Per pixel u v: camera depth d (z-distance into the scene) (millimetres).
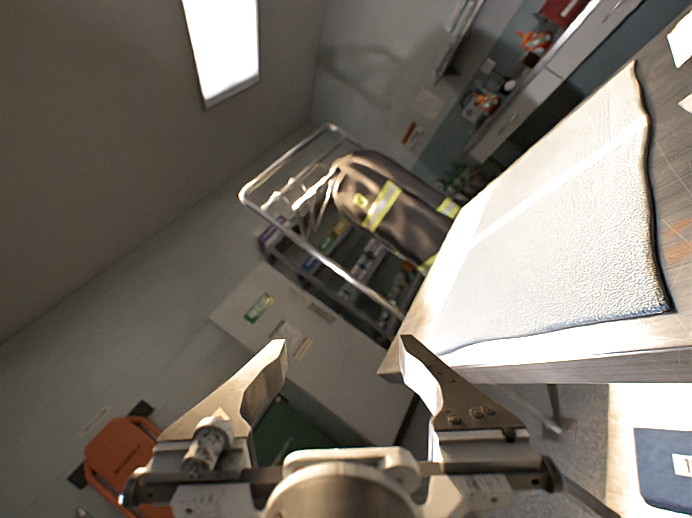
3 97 1180
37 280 1823
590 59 1910
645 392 758
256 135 2905
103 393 1926
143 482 111
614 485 692
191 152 2277
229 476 110
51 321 2022
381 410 2014
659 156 307
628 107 423
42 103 1298
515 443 114
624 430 745
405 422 2070
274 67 2497
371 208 1306
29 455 1707
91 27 1280
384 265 3023
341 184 1343
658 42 486
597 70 1929
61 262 1890
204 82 1964
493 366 337
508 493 102
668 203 258
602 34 1416
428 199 1138
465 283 545
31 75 1211
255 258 2655
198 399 2056
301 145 1368
